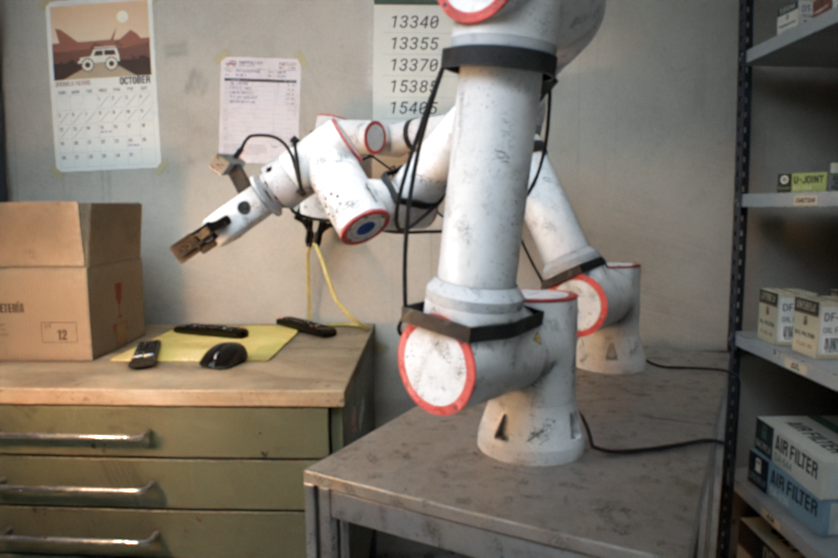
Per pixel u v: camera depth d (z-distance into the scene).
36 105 1.648
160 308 1.705
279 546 1.086
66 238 1.217
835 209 1.657
